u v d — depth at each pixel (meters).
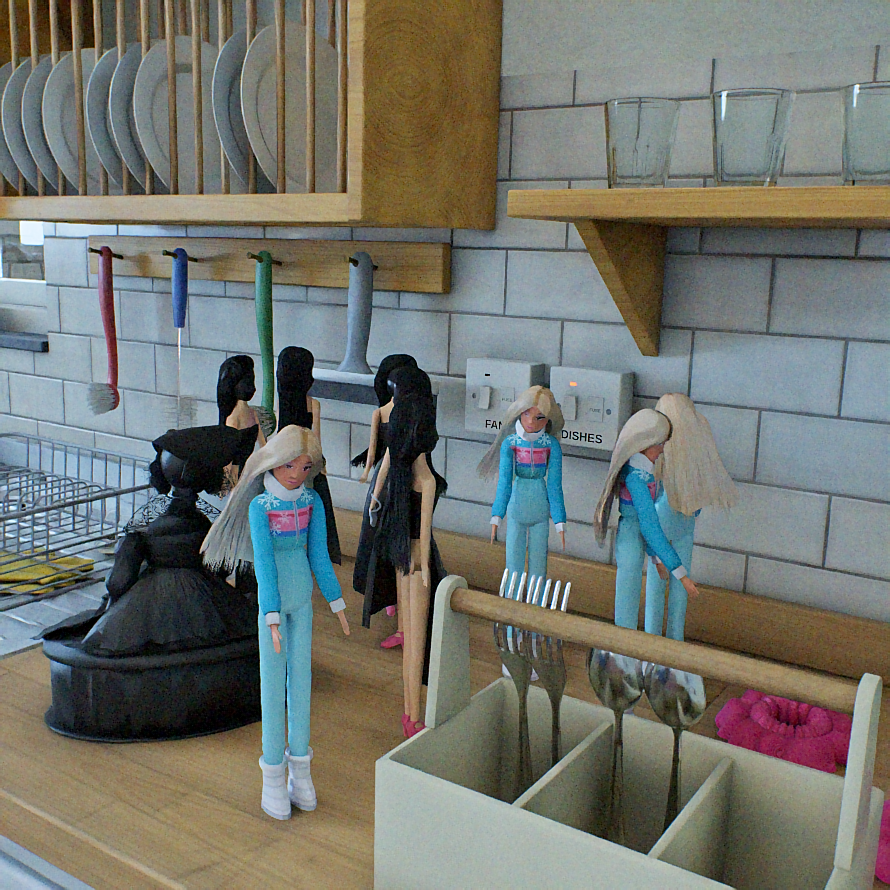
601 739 0.643
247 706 0.851
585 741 0.630
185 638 0.832
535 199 0.868
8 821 0.734
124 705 0.810
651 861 0.497
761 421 1.007
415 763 0.614
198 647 0.832
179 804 0.724
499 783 0.715
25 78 1.280
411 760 0.610
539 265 1.120
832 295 0.951
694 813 0.556
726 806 0.613
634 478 0.773
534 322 1.134
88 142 1.274
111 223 1.404
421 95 0.990
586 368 1.086
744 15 0.958
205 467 0.841
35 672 0.938
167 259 1.426
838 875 0.490
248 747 0.809
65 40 1.421
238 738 0.823
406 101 0.971
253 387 1.018
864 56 0.905
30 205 1.286
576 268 1.095
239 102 1.099
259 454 0.670
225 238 1.357
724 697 0.926
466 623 0.645
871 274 0.929
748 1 0.954
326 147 1.157
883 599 0.966
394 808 0.585
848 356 0.951
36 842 0.717
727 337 1.013
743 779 0.612
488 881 0.554
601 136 1.056
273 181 1.061
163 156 1.157
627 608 0.799
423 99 0.994
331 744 0.818
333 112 1.168
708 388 1.032
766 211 0.761
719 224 0.917
